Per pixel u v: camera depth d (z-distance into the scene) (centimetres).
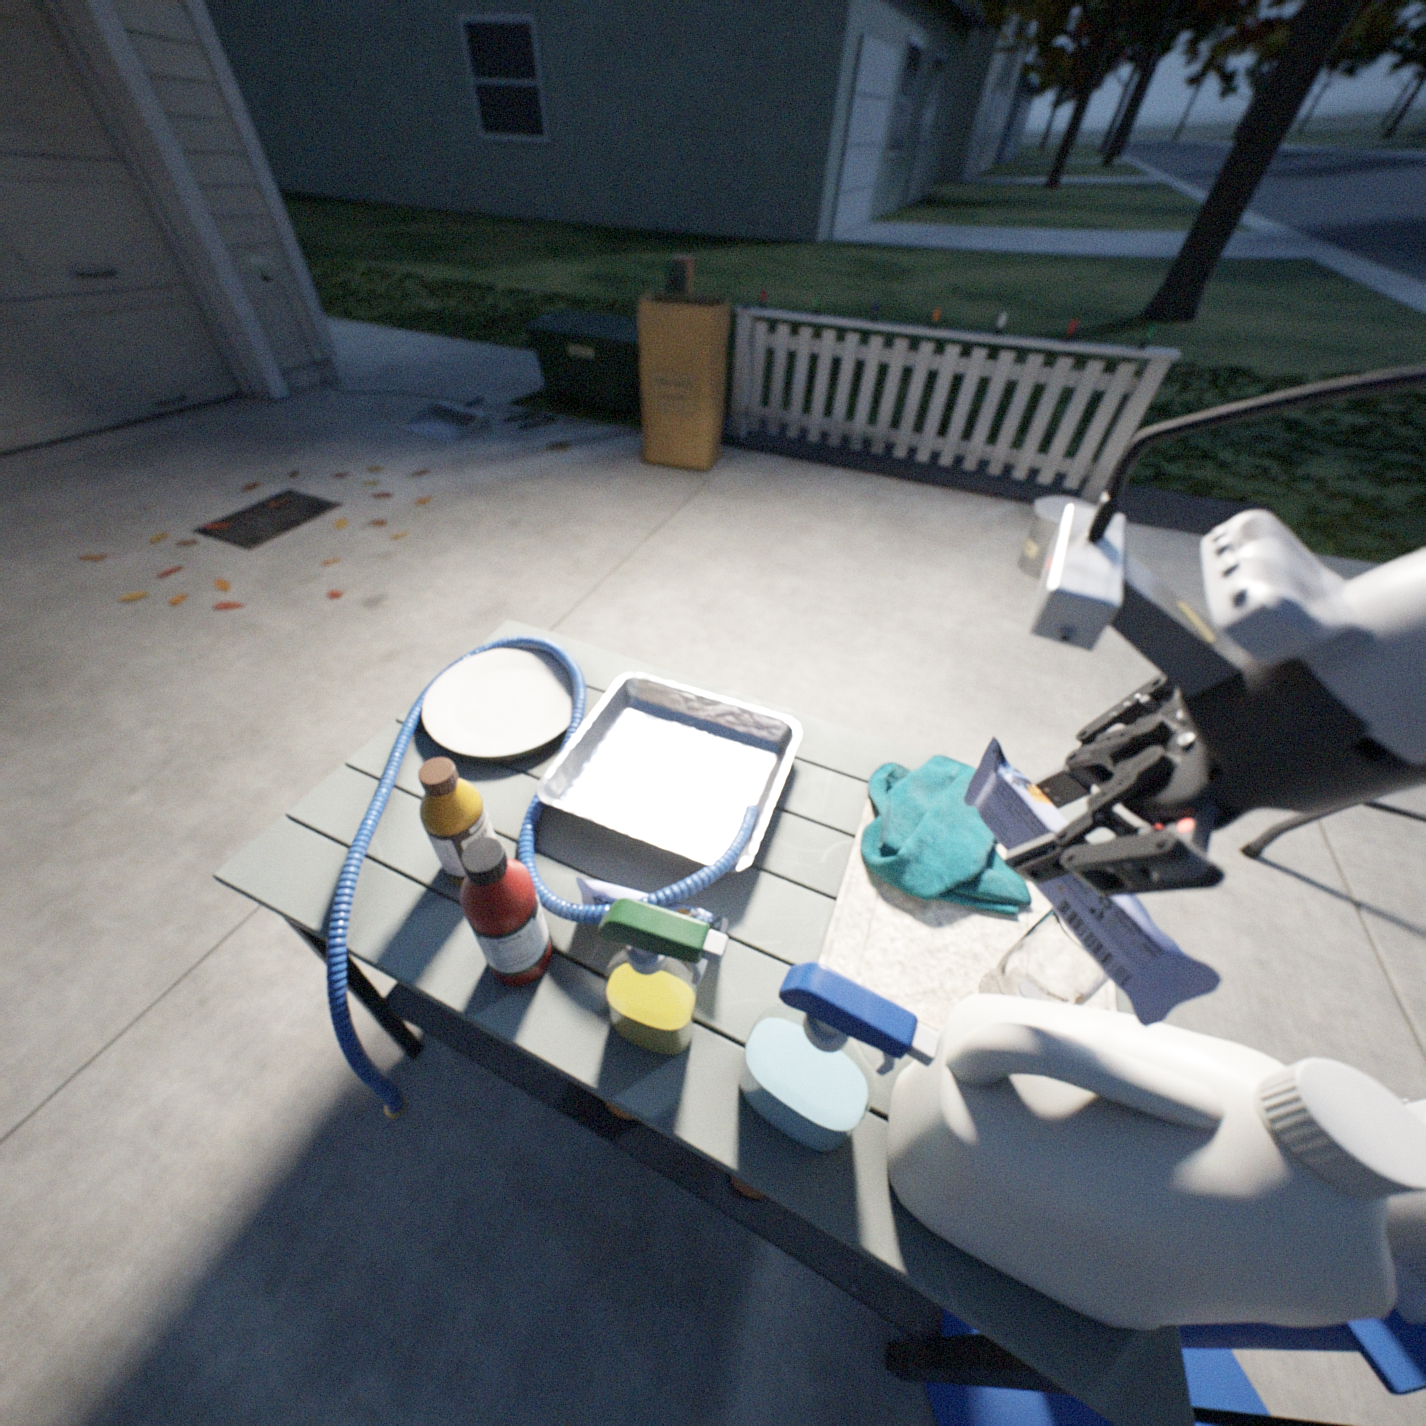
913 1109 45.6
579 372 353.8
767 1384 83.5
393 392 382.3
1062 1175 34.1
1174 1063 34.8
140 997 117.2
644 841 68.3
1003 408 383.7
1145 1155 32.8
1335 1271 29.6
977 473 312.0
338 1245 92.4
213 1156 100.0
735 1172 49.8
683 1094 53.5
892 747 84.6
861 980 60.7
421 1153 99.9
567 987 59.9
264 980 119.3
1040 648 202.6
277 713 172.9
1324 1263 29.5
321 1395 82.9
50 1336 87.5
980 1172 36.8
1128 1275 36.5
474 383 401.2
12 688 178.4
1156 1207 31.9
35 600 210.1
